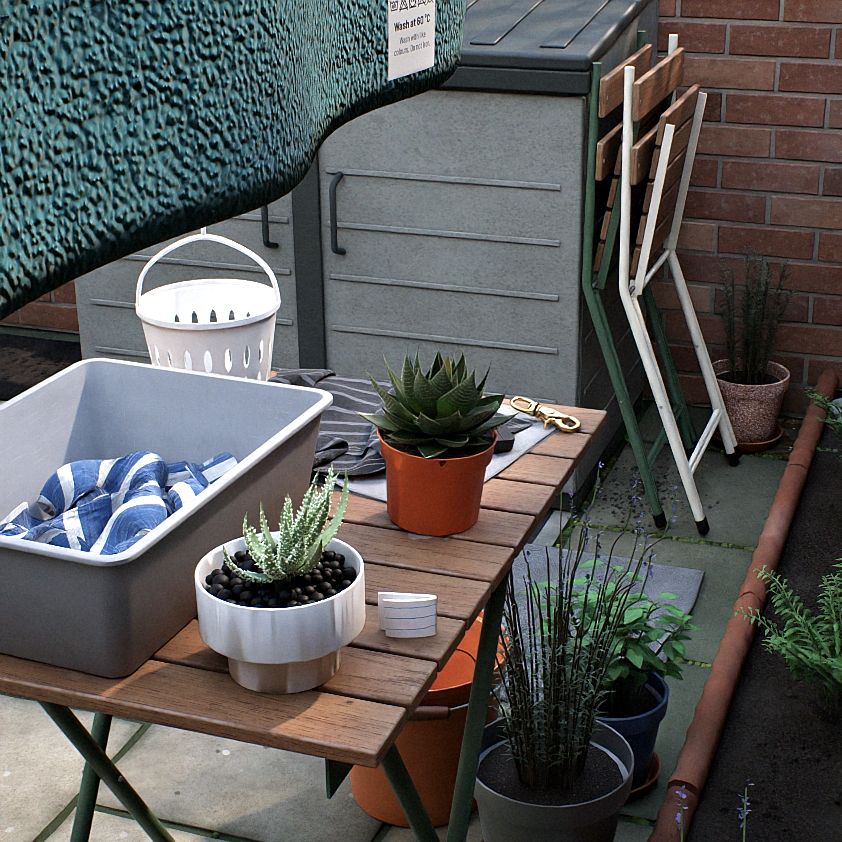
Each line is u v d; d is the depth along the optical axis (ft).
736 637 8.316
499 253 10.152
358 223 10.413
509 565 5.032
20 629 4.402
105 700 4.276
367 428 5.982
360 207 10.370
